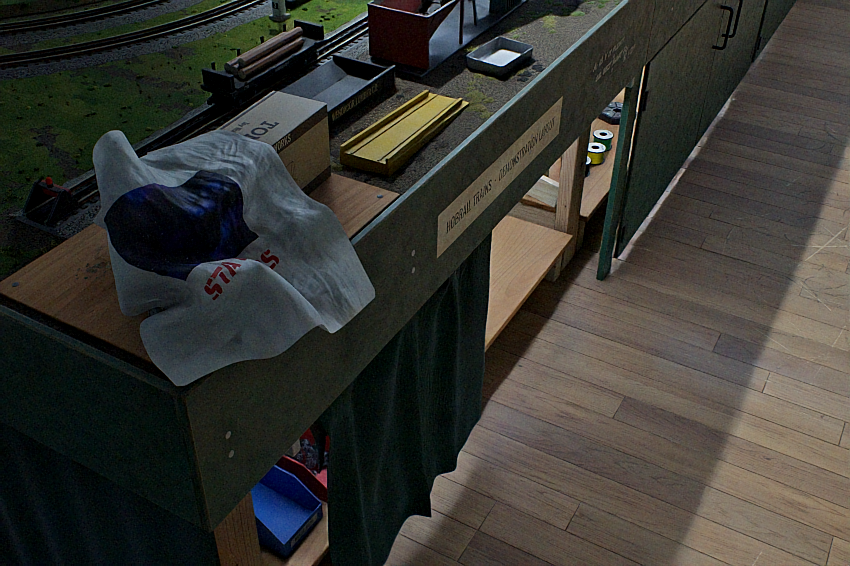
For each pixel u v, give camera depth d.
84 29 1.677
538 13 1.779
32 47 1.618
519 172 1.551
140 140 1.345
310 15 1.756
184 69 1.549
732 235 2.600
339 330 1.147
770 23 3.549
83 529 1.288
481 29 1.694
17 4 1.746
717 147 3.020
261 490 1.670
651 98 2.213
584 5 1.812
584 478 1.874
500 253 2.289
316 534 1.596
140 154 1.295
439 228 1.324
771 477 1.881
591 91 1.772
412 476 1.640
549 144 1.647
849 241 2.584
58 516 1.293
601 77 1.802
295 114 1.167
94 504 1.203
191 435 0.931
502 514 1.797
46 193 1.172
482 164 1.395
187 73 1.536
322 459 1.354
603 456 1.922
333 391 1.185
